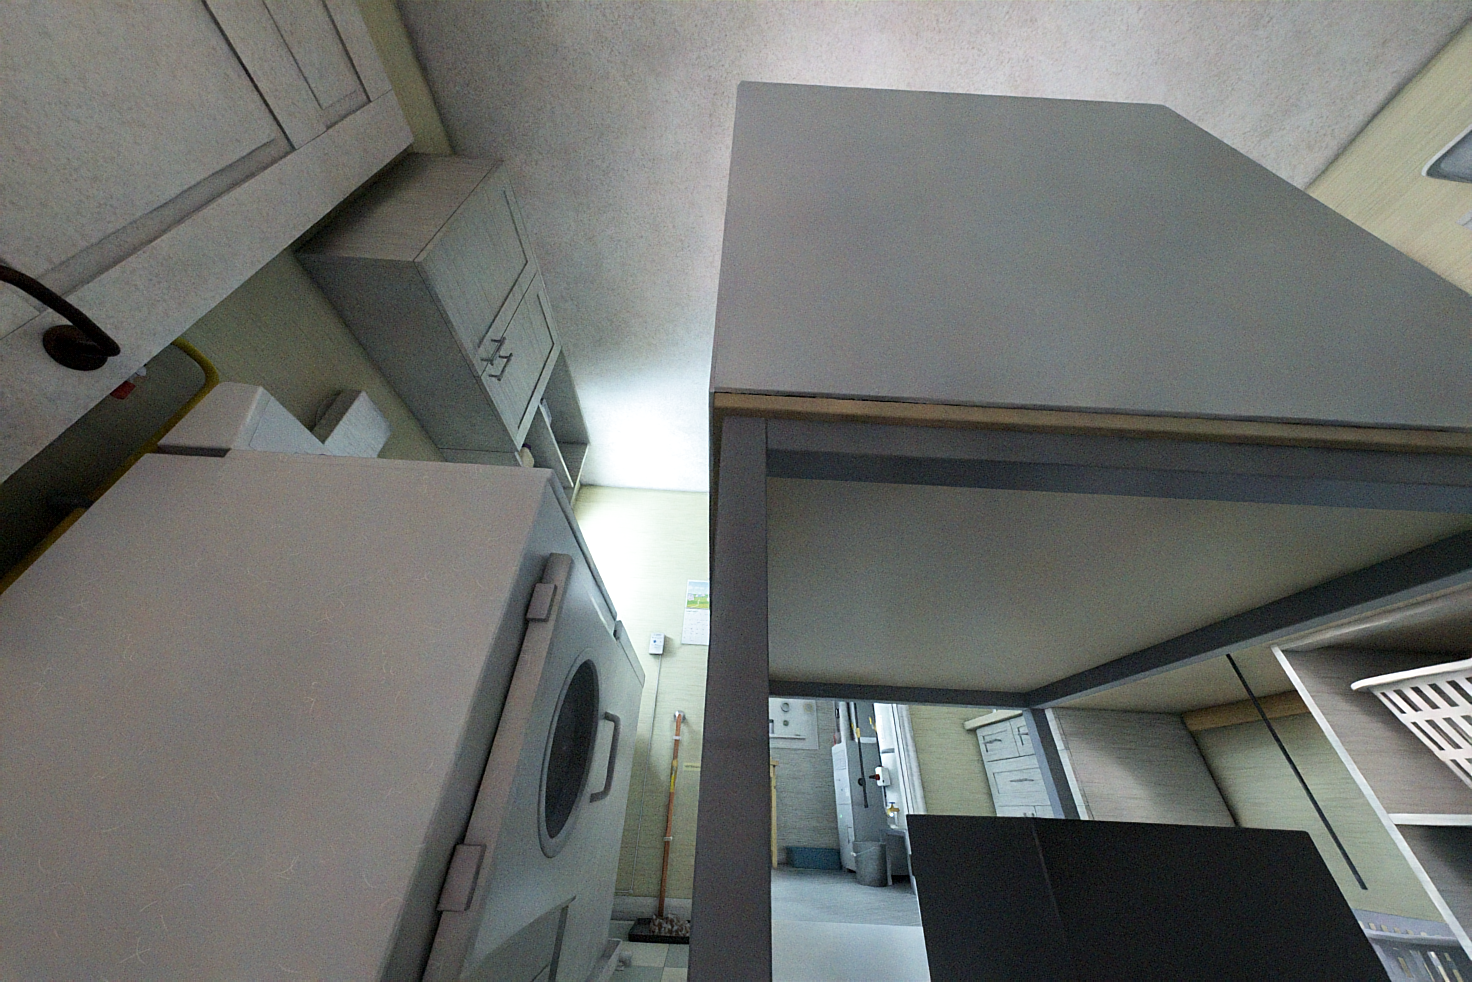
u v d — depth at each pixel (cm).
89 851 45.7
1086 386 43.9
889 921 224.2
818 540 61.1
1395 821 97.2
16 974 40.7
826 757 511.2
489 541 67.7
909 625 86.5
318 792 49.3
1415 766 104.2
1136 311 51.8
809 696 124.5
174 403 86.4
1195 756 186.2
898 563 65.6
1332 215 68.7
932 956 56.3
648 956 154.5
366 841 47.1
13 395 59.4
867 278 53.9
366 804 48.9
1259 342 49.1
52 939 42.0
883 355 45.6
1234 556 60.1
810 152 76.3
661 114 154.1
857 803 399.6
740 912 22.5
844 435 41.3
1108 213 66.5
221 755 50.8
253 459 74.3
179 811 47.8
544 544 74.6
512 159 166.7
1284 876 38.6
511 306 153.9
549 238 189.6
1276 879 38.4
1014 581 69.0
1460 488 40.6
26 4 58.6
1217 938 36.2
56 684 54.1
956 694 126.0
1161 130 89.1
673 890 207.8
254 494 70.5
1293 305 53.6
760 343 46.1
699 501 332.3
